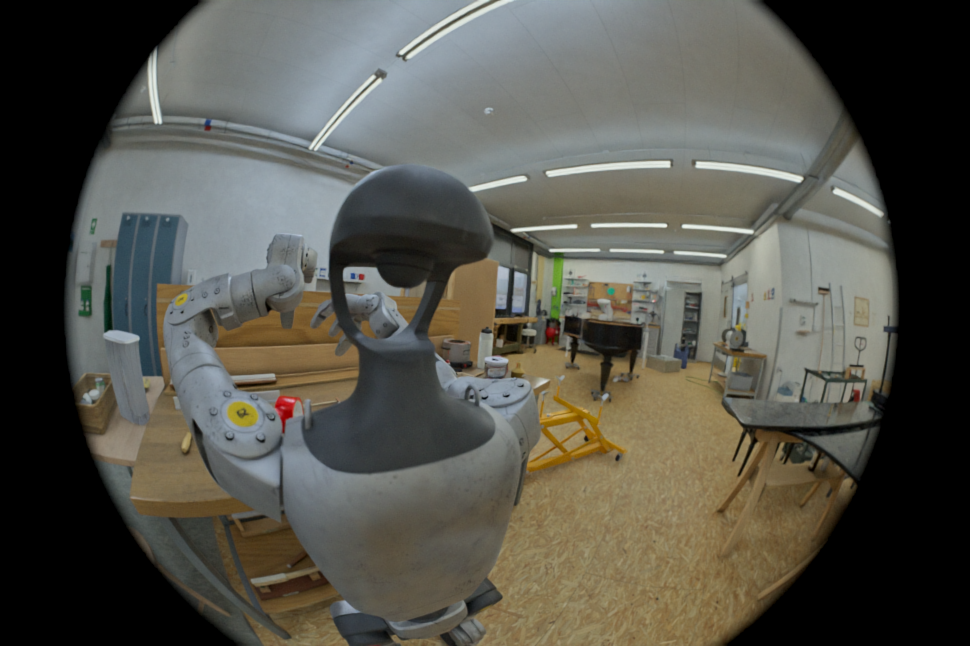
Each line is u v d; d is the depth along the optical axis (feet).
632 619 1.056
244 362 2.285
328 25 2.474
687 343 18.440
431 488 0.463
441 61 4.447
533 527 3.505
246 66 2.503
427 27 3.231
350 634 0.366
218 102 3.171
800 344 5.221
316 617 0.908
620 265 23.432
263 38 1.900
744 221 9.127
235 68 2.310
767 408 2.230
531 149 8.728
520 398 0.841
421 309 0.789
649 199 10.924
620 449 5.536
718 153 5.332
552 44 3.581
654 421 7.716
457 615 0.614
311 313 3.171
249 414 0.402
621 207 12.857
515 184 12.205
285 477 0.344
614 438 6.826
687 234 14.315
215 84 2.352
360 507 0.367
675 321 18.806
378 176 0.426
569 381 13.128
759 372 7.139
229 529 1.346
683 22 1.497
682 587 1.240
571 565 2.486
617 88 4.535
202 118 3.187
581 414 5.321
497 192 13.481
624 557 2.399
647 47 2.751
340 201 10.032
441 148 9.118
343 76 4.476
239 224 6.562
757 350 8.445
